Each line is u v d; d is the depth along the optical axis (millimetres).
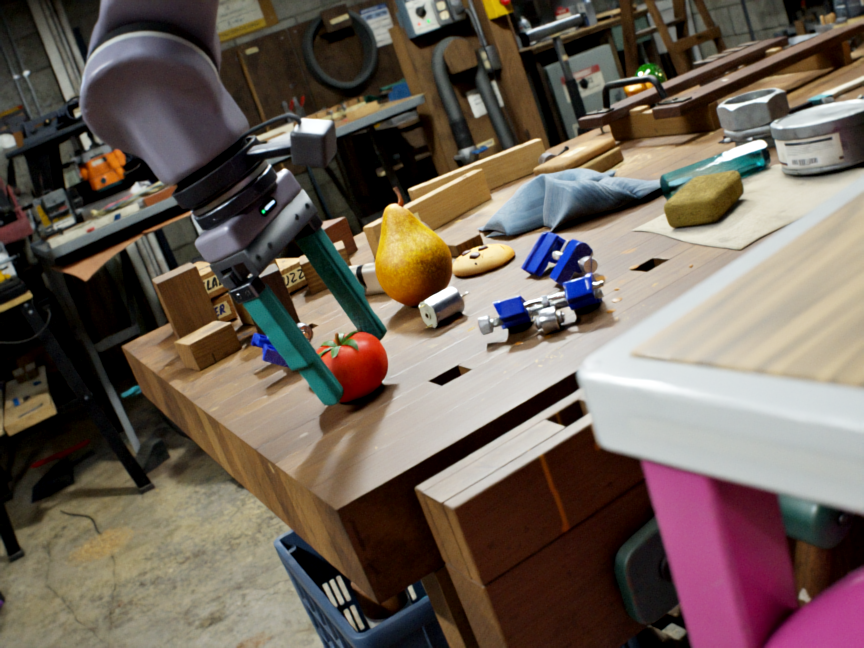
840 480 199
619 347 275
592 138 1424
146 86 556
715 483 250
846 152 787
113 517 3083
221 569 2463
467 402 610
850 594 226
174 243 5197
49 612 2543
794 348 229
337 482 562
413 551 554
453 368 682
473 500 488
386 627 970
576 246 762
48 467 3888
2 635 2494
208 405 802
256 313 624
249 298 616
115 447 3168
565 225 963
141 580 2554
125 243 3051
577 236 905
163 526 2870
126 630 2303
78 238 2945
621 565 532
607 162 1149
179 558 2612
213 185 589
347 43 5530
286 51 5355
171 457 3464
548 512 512
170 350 1056
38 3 4646
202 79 561
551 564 518
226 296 1073
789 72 1404
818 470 203
